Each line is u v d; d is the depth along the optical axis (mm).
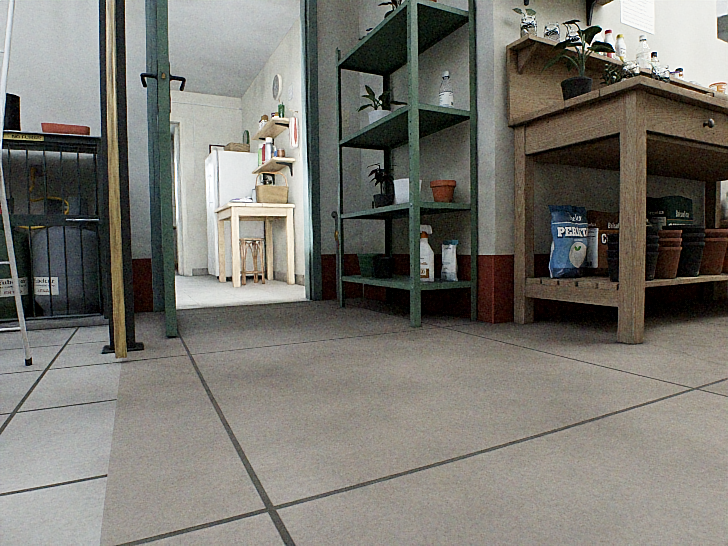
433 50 2317
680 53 2562
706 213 2684
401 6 1928
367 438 812
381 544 515
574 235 1895
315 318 2230
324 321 2134
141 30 2467
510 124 1948
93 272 2150
